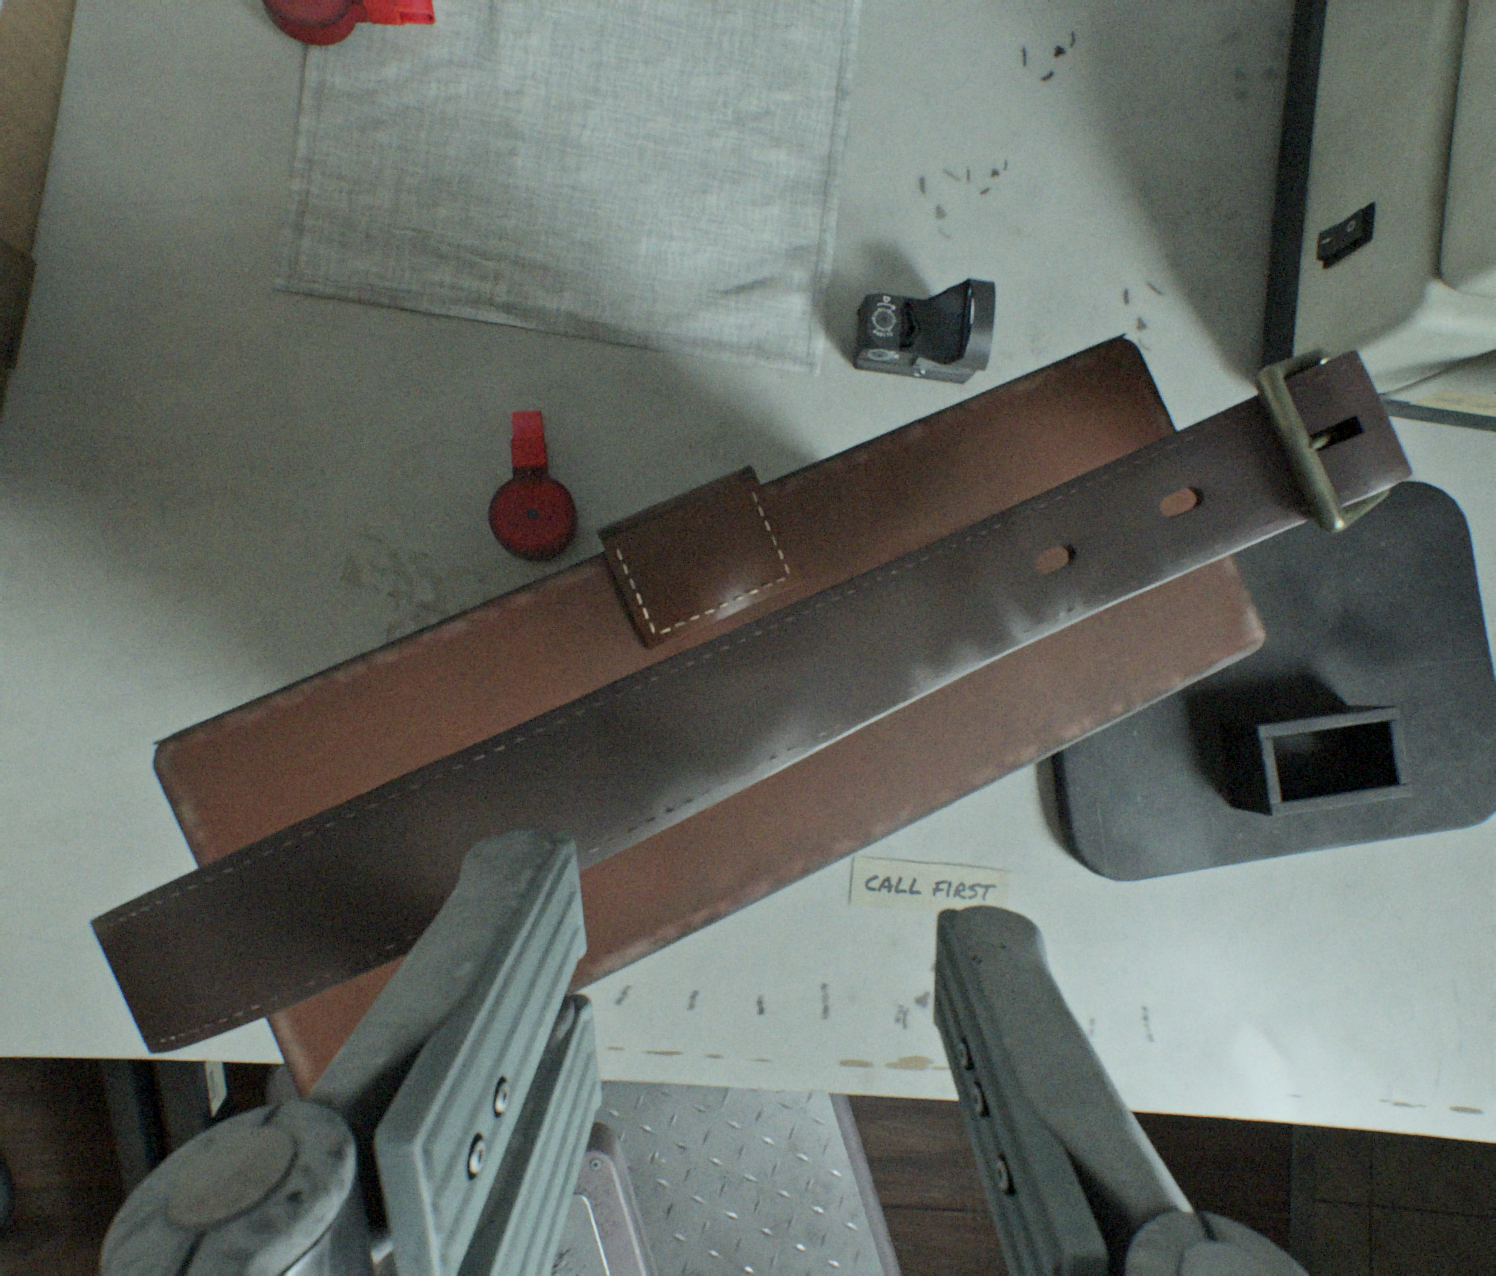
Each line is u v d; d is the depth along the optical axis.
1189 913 0.414
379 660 0.169
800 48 0.414
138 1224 0.059
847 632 0.154
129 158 0.371
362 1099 0.070
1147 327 0.431
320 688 0.167
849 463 0.185
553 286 0.391
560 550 0.372
